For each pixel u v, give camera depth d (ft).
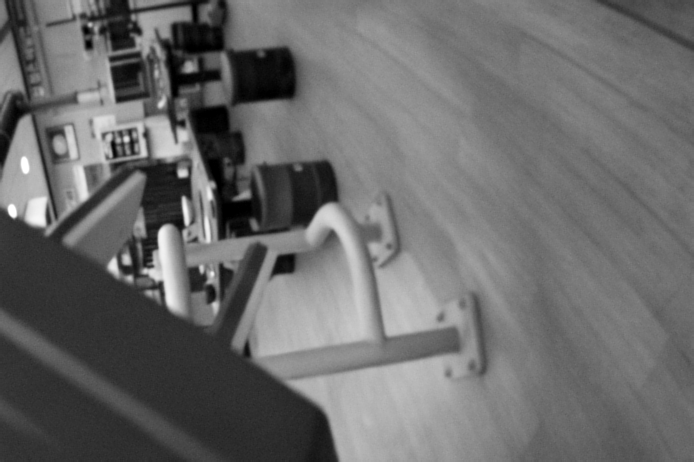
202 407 0.291
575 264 2.641
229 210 10.334
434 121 4.534
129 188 0.492
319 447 0.287
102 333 0.313
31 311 0.316
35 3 22.325
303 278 11.148
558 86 2.477
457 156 4.204
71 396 0.295
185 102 24.572
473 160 3.916
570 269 2.709
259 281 0.436
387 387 6.855
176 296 5.311
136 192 0.513
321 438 0.290
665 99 1.496
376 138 6.179
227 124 18.011
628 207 1.995
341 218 5.224
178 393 0.294
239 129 16.266
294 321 12.404
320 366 4.852
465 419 4.589
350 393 8.587
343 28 6.457
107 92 16.871
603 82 1.998
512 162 3.285
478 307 4.197
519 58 2.863
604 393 2.390
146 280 31.339
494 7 3.000
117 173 0.507
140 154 25.726
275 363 4.968
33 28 23.174
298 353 4.953
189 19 20.450
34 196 24.699
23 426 0.280
